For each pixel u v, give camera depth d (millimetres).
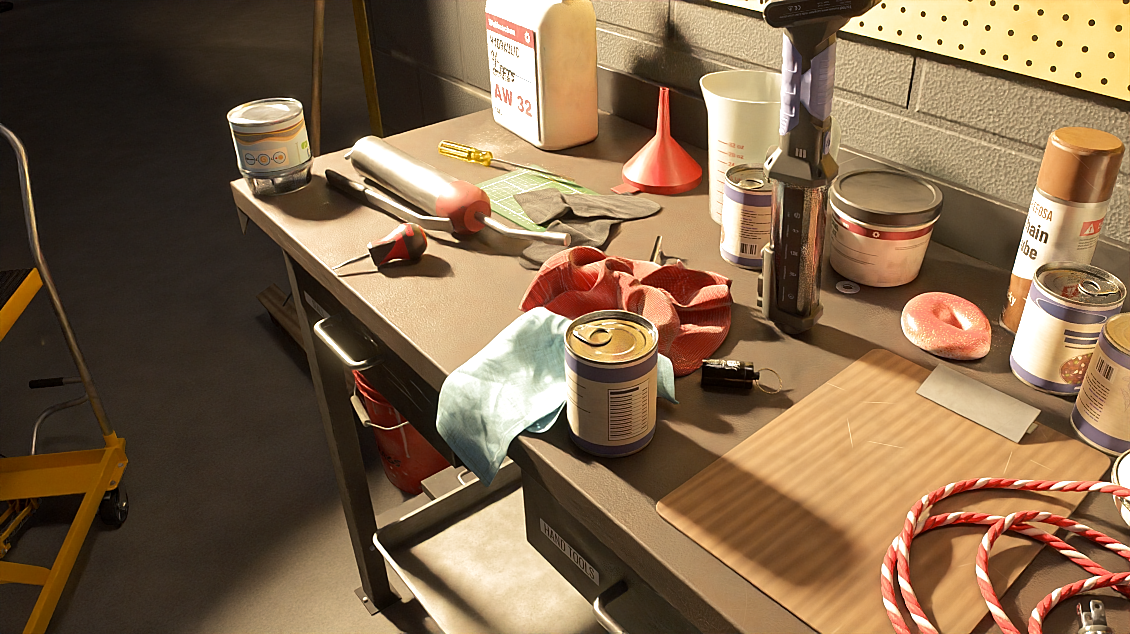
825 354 835
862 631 563
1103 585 577
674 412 768
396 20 1945
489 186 1186
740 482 686
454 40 1773
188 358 2407
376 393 1775
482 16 1658
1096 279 757
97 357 2424
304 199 1178
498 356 807
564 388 789
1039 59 841
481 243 1052
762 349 845
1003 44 865
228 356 2410
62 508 1912
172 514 1891
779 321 861
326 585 1714
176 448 2081
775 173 773
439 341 874
